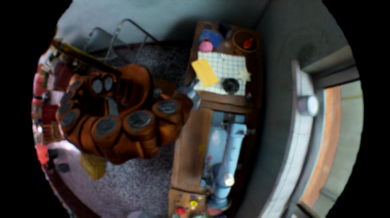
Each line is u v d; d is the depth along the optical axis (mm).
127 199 1431
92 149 160
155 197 1403
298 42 328
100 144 157
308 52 277
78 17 518
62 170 1278
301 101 321
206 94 646
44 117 968
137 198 1420
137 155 197
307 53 284
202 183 626
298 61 345
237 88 596
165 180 1403
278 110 518
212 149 628
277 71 544
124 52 1509
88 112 459
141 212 1330
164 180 1404
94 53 1573
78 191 1541
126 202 1431
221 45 651
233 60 643
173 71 1442
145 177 1421
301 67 336
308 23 224
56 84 482
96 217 1350
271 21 543
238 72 639
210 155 627
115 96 497
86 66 1562
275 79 568
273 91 588
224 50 649
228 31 571
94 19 697
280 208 325
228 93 617
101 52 1555
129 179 1436
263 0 504
